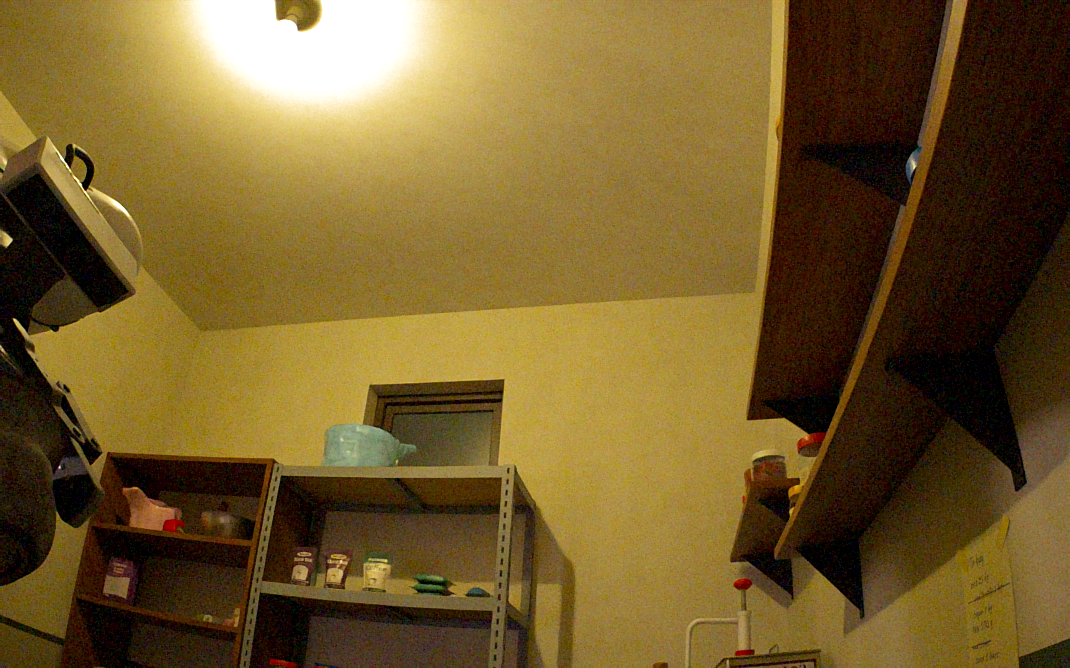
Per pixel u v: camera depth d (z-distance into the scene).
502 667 1.906
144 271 2.962
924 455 0.929
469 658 2.289
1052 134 0.423
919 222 0.528
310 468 2.384
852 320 1.246
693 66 1.968
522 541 2.501
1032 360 0.587
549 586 2.387
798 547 1.327
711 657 2.132
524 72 2.035
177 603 2.582
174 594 2.607
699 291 2.906
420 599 2.055
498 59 1.998
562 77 2.043
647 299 2.974
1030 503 0.582
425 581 2.184
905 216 0.547
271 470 2.411
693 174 2.349
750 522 1.876
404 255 2.813
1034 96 0.398
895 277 0.594
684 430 2.616
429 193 2.505
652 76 2.015
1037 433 0.575
